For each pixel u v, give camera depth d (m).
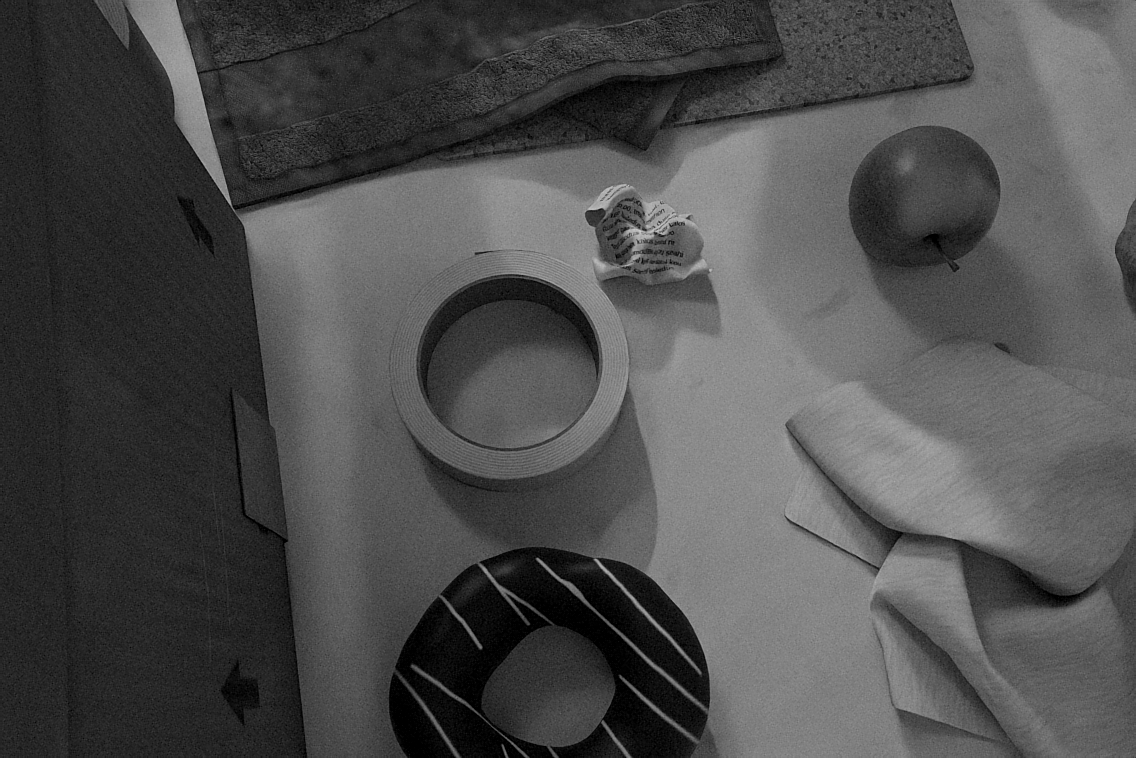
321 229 0.444
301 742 0.363
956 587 0.366
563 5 0.467
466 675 0.354
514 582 0.360
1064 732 0.373
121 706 0.219
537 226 0.447
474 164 0.458
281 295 0.433
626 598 0.358
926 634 0.373
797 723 0.378
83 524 0.217
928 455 0.389
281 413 0.414
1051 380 0.416
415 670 0.348
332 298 0.433
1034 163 0.464
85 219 0.255
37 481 0.173
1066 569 0.368
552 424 0.415
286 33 0.475
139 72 0.332
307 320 0.429
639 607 0.357
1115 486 0.393
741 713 0.378
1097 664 0.370
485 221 0.448
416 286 0.436
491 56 0.462
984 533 0.368
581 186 0.455
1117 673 0.370
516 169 0.457
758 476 0.410
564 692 0.379
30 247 0.194
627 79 0.454
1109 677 0.370
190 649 0.269
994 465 0.383
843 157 0.463
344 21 0.475
